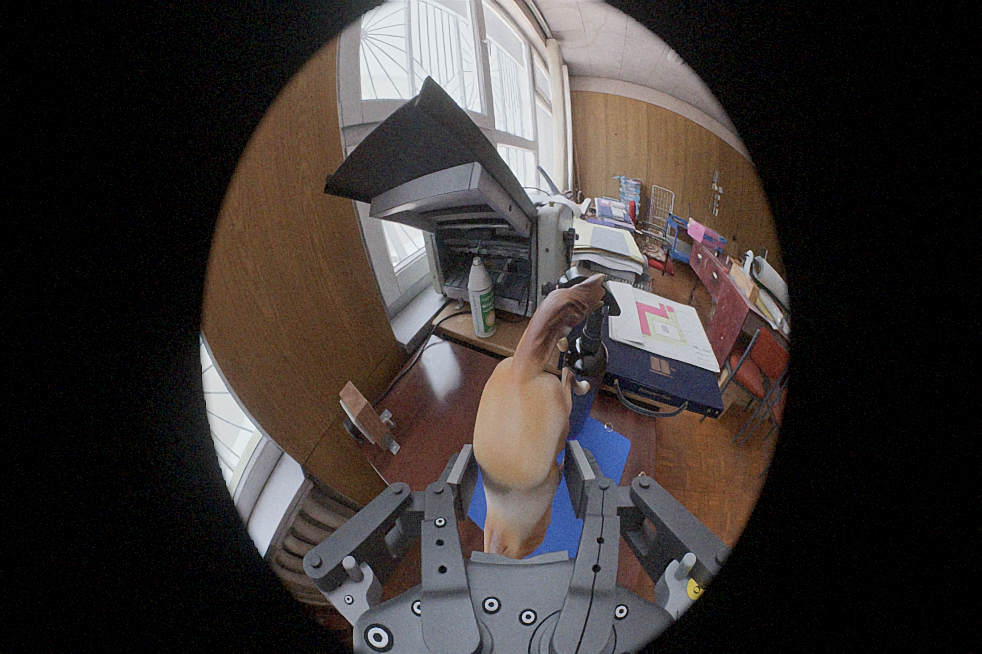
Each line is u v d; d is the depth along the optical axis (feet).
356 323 1.490
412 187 0.936
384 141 0.541
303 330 1.010
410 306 2.431
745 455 1.392
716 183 4.248
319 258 1.034
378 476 1.901
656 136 5.513
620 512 0.174
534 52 3.350
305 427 1.048
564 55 4.093
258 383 0.636
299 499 0.792
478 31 1.494
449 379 1.701
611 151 7.649
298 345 0.979
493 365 1.763
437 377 1.727
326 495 1.534
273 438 0.728
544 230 1.378
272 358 0.761
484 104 2.571
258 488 0.560
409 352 1.996
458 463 0.302
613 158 7.827
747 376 1.518
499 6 1.330
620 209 4.242
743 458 1.399
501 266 2.092
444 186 0.832
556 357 1.611
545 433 0.267
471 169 0.755
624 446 1.080
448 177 0.815
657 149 5.930
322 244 1.027
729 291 2.102
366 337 1.618
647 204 7.688
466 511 0.267
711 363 1.055
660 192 7.218
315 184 0.805
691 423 2.764
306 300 1.000
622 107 5.668
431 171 0.853
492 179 0.831
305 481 0.887
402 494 0.212
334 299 1.240
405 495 0.211
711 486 1.640
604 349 0.862
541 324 0.312
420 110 0.376
